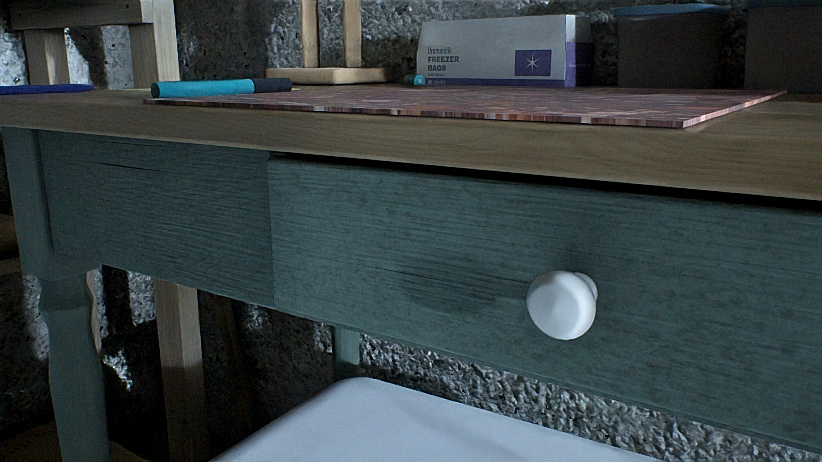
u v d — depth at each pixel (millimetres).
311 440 803
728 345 312
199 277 548
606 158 305
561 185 346
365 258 423
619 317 339
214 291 541
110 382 1449
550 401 1017
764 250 296
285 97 519
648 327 331
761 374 307
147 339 1513
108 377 1443
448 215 382
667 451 928
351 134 382
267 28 1179
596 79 881
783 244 291
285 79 639
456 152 347
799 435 303
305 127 400
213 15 1243
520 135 325
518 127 326
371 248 418
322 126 393
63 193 636
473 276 381
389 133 367
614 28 854
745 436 867
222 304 1346
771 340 302
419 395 910
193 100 480
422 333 409
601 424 978
